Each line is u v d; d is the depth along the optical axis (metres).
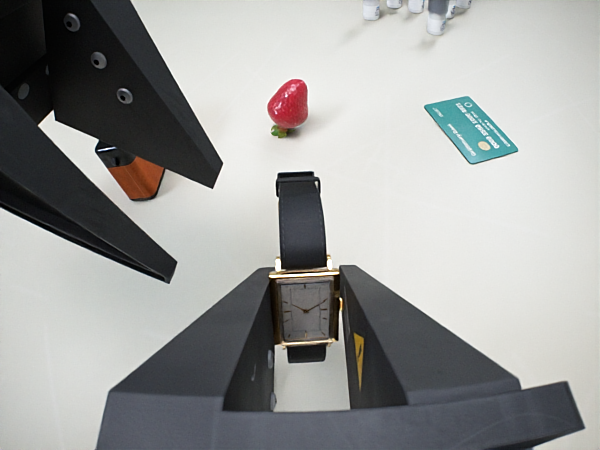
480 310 0.204
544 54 0.363
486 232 0.235
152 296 0.241
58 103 0.114
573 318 0.189
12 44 0.081
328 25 0.448
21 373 0.214
